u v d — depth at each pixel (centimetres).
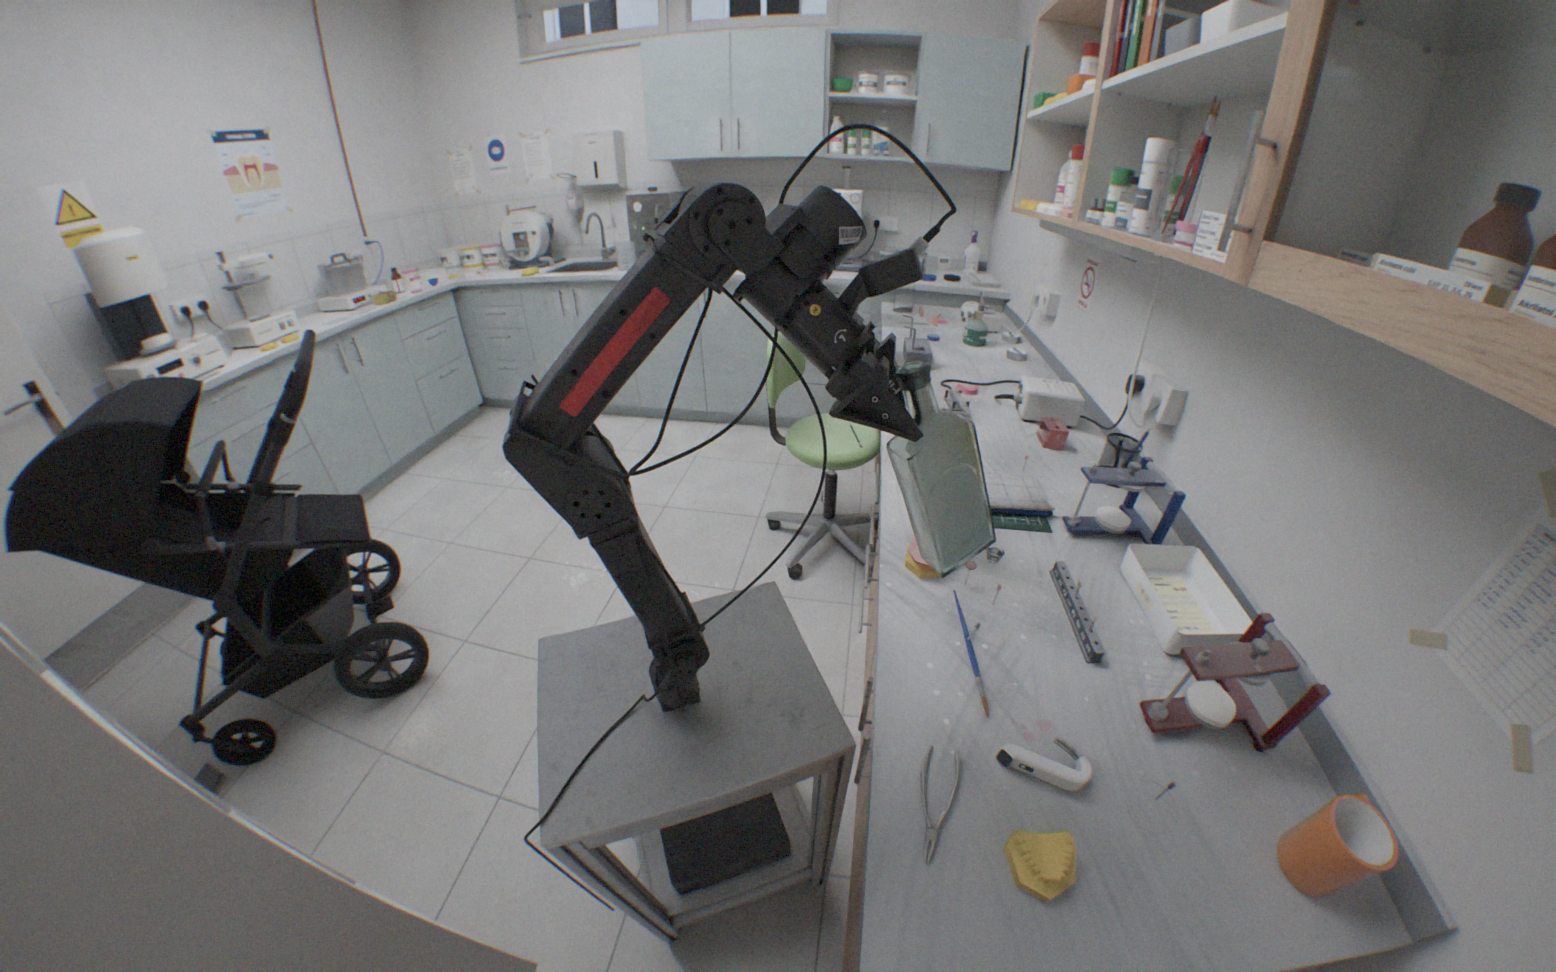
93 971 14.6
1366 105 34.5
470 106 249.2
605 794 50.6
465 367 273.3
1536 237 24.4
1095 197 93.7
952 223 261.9
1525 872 20.5
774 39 197.1
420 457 250.7
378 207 238.8
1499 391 19.4
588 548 195.1
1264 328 65.6
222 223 154.1
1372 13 29.6
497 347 276.3
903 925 36.9
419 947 46.4
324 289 214.8
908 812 46.3
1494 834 24.1
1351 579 47.1
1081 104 98.9
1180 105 79.7
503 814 105.0
